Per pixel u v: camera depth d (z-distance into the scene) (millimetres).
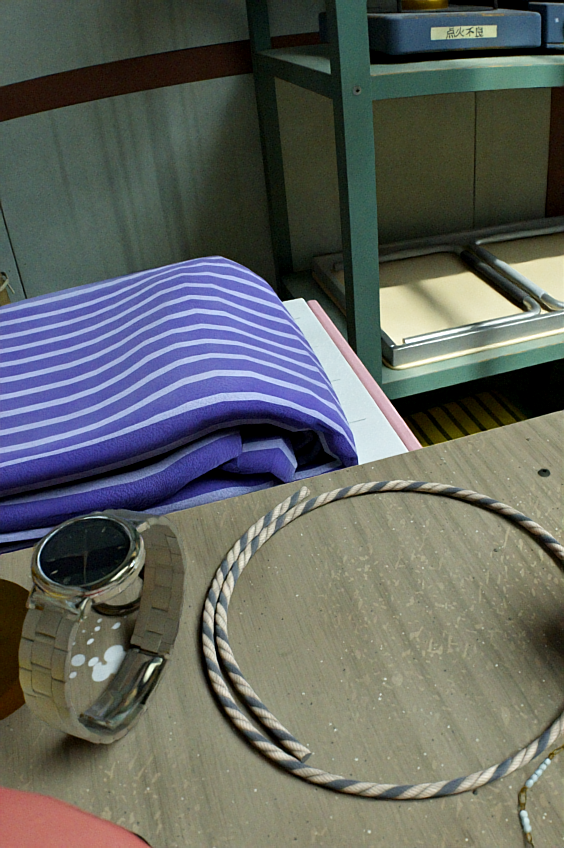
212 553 355
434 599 318
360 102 756
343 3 687
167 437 484
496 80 785
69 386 563
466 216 1407
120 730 259
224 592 326
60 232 1190
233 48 1099
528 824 225
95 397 538
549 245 1345
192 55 1086
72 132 1101
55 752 265
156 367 531
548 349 1044
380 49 816
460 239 1359
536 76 795
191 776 254
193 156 1187
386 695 279
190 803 245
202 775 255
